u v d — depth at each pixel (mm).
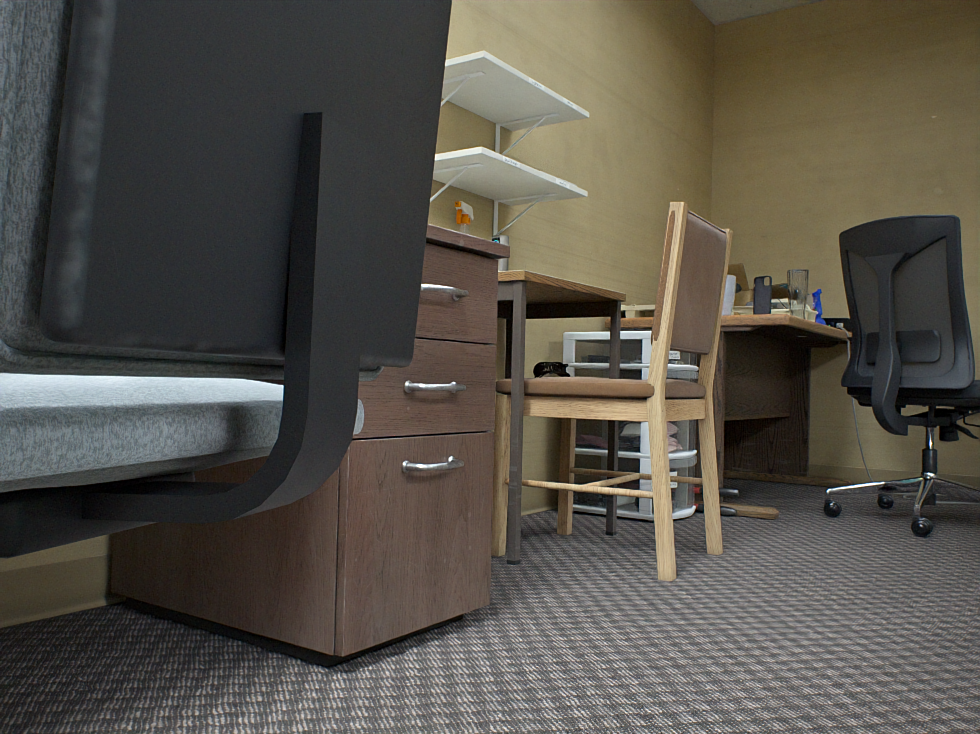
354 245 533
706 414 2390
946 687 1342
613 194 3584
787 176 4331
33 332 347
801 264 4277
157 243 373
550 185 2608
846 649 1527
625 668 1394
